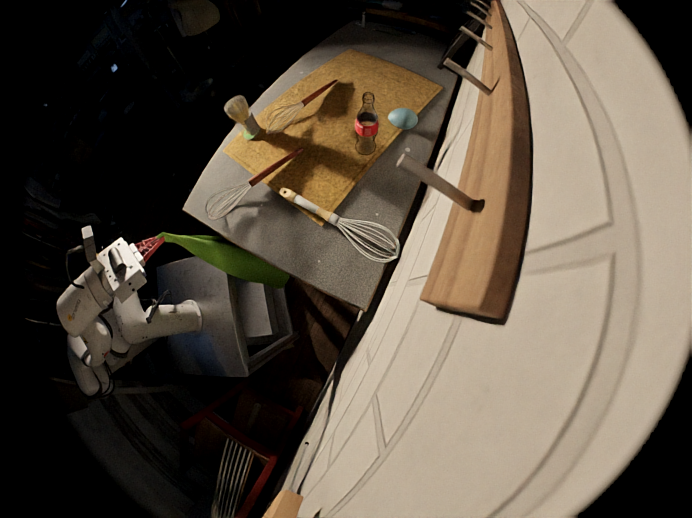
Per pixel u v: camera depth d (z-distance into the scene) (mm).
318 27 1989
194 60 1967
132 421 410
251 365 585
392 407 117
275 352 800
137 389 469
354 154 512
